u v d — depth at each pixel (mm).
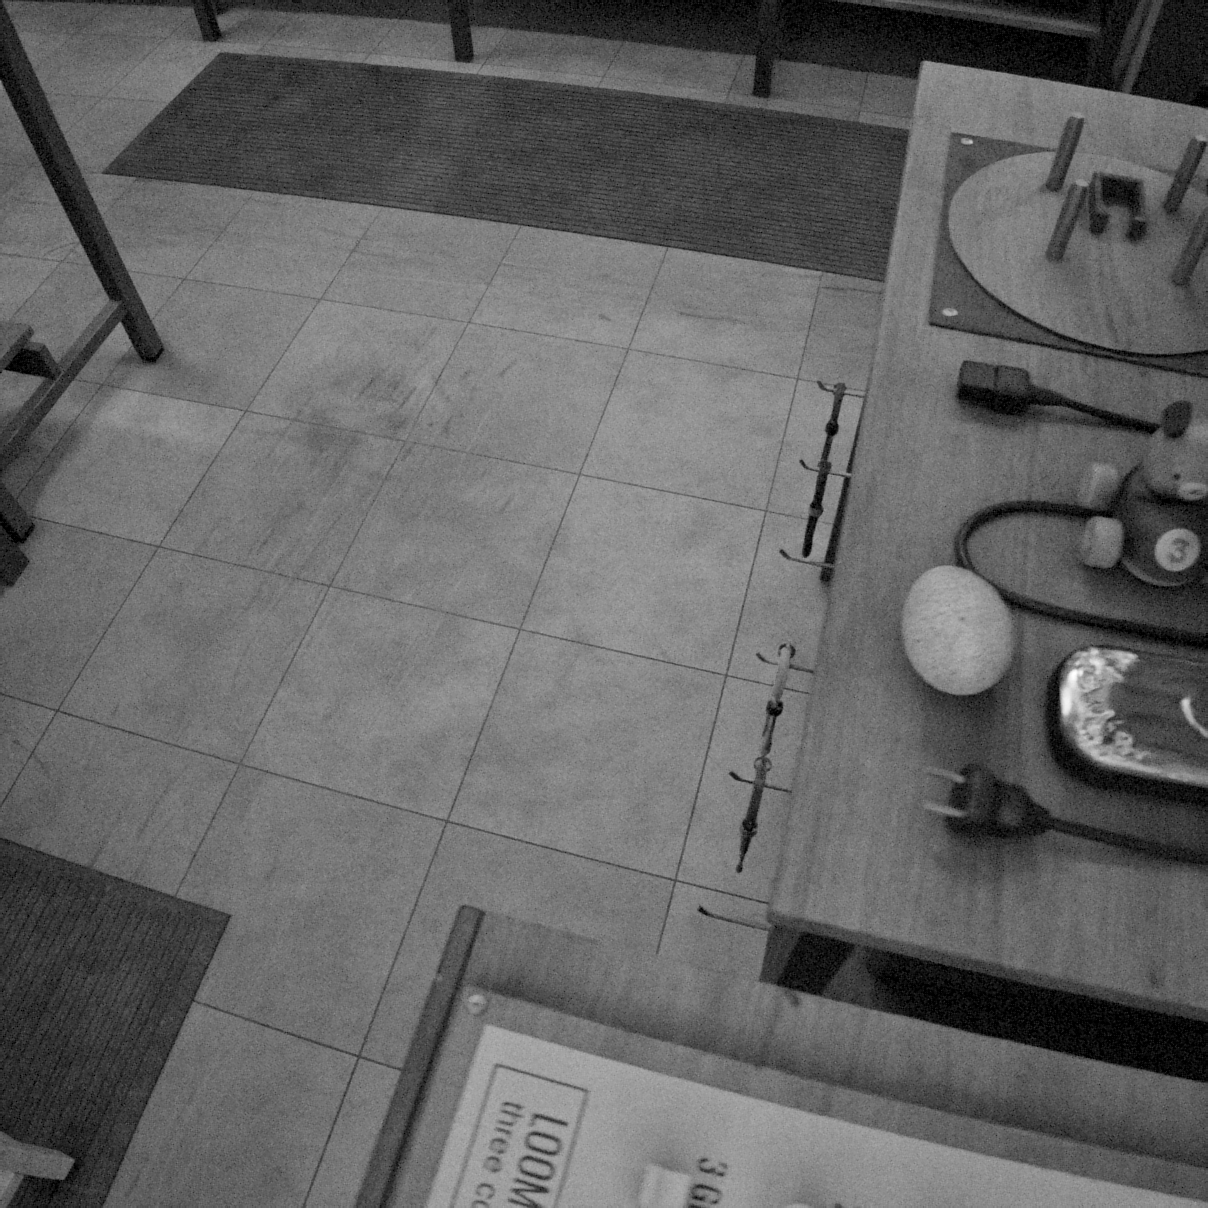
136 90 2561
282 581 1636
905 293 744
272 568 1651
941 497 633
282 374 1912
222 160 2337
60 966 1279
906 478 642
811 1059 448
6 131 2476
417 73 2543
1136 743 497
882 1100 423
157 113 2486
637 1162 411
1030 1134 412
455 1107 425
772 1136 416
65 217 2238
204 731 1482
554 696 1508
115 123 2468
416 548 1669
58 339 1992
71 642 1575
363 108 2451
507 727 1480
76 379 1922
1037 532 616
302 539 1684
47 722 1493
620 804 1409
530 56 2584
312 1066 1214
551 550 1661
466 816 1402
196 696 1516
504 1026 444
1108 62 2140
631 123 2380
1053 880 492
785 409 1833
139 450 1809
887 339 716
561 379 1887
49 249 2169
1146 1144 421
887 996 761
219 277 2087
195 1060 1217
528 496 1727
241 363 1933
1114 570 599
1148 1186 398
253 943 1303
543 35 2650
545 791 1422
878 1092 439
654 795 1416
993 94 908
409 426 1826
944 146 857
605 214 2170
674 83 2490
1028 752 532
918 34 2635
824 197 2195
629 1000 465
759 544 1661
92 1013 1245
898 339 716
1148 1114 428
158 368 1932
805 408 1834
